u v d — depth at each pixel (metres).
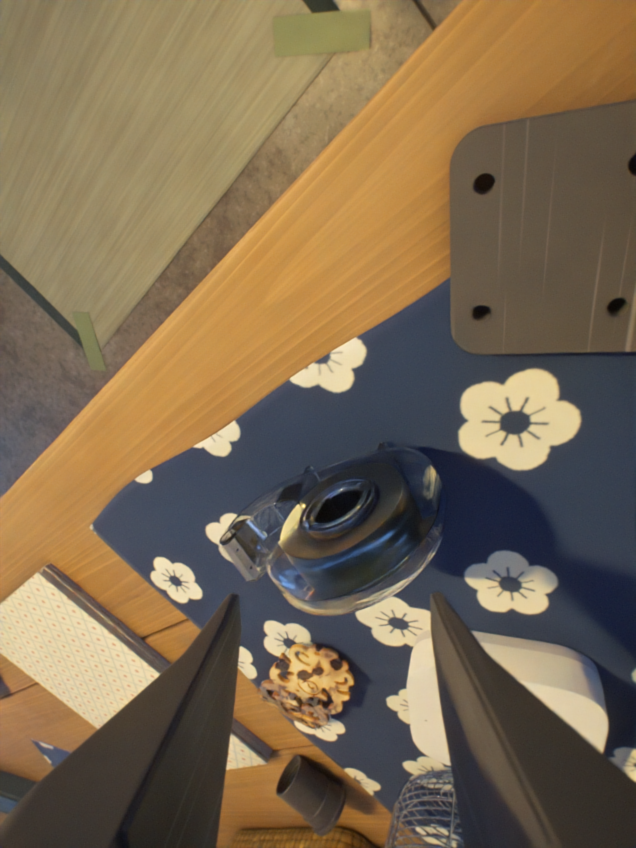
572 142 0.139
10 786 0.720
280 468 0.252
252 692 0.382
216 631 0.123
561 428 0.194
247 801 0.501
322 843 0.452
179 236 1.008
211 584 0.324
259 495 0.266
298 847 0.467
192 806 0.101
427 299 0.184
